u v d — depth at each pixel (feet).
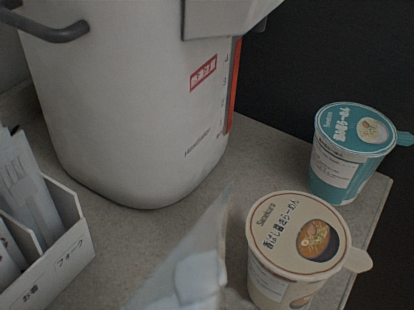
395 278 2.449
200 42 1.227
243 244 1.583
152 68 1.172
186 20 1.093
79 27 1.066
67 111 1.411
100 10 1.049
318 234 1.205
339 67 1.838
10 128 1.943
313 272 1.117
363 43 1.714
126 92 1.222
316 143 1.607
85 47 1.151
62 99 1.381
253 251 1.165
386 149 1.484
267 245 1.171
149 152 1.405
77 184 1.759
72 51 1.188
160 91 1.240
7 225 1.244
